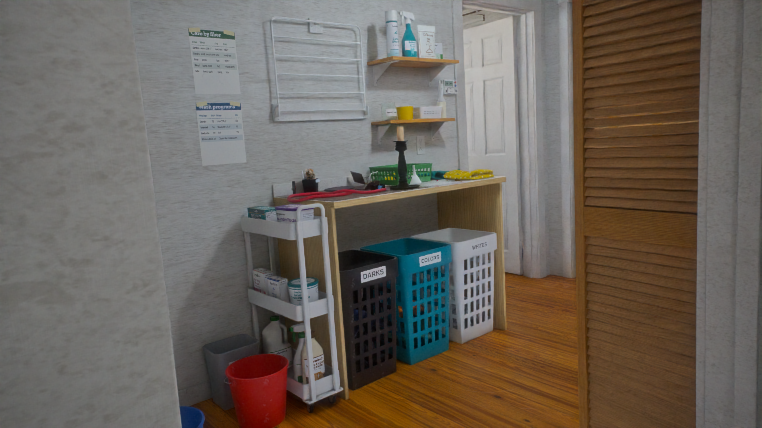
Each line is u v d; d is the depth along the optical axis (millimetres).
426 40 3052
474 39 4387
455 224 3363
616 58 1440
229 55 2518
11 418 199
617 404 1577
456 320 3113
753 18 869
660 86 1352
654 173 1395
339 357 2442
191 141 2431
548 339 3003
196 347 2505
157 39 2313
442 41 3403
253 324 2645
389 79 3146
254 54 2599
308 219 2291
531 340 3003
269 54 2649
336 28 2889
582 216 1574
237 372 2355
